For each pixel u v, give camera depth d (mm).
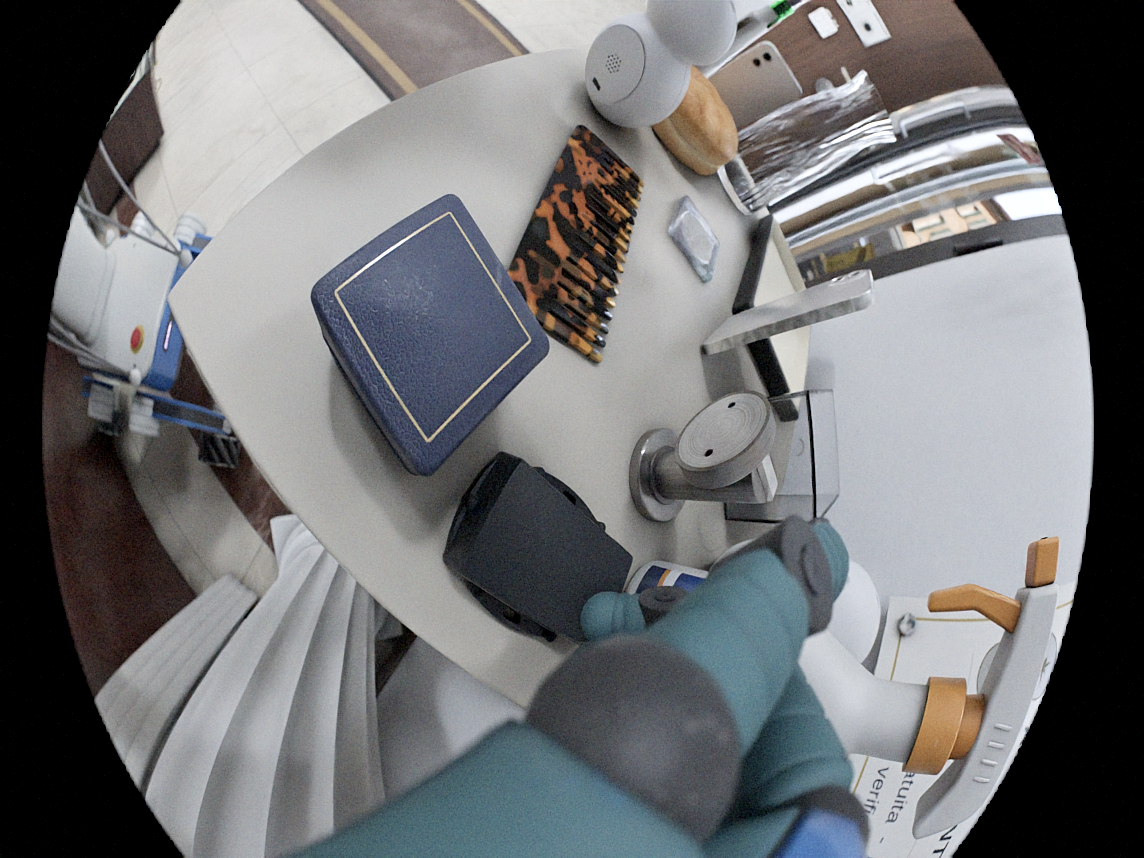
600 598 85
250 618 259
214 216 508
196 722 74
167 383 325
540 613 128
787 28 662
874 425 267
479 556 117
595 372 182
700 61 140
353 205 118
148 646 148
